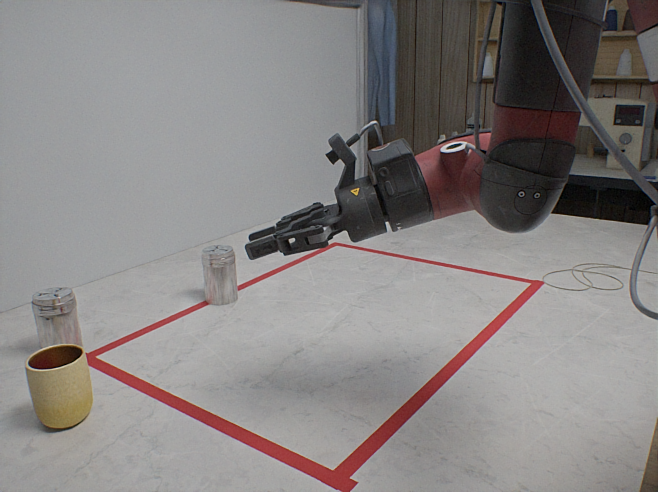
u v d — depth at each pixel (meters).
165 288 1.161
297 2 1.608
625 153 2.210
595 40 0.486
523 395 0.756
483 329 0.949
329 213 0.690
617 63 2.471
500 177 0.536
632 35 2.404
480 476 0.607
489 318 0.990
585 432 0.675
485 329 0.949
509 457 0.636
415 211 0.664
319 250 1.383
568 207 2.767
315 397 0.764
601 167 2.290
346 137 1.924
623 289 1.102
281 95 1.617
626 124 2.176
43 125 1.068
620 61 2.416
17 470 0.630
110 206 1.217
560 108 0.497
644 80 2.427
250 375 0.822
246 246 0.686
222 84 1.425
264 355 0.880
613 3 2.419
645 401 0.733
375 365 0.843
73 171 1.134
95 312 1.051
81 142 1.138
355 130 1.963
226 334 0.953
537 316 0.993
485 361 0.846
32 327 0.993
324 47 1.745
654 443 0.626
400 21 3.026
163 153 1.310
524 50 0.488
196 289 1.153
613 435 0.668
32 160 1.061
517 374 0.808
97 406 0.752
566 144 0.513
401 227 0.683
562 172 0.529
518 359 0.849
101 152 1.178
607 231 1.486
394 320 0.991
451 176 0.644
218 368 0.844
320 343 0.914
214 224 1.481
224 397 0.768
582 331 0.932
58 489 0.600
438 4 2.882
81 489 0.600
